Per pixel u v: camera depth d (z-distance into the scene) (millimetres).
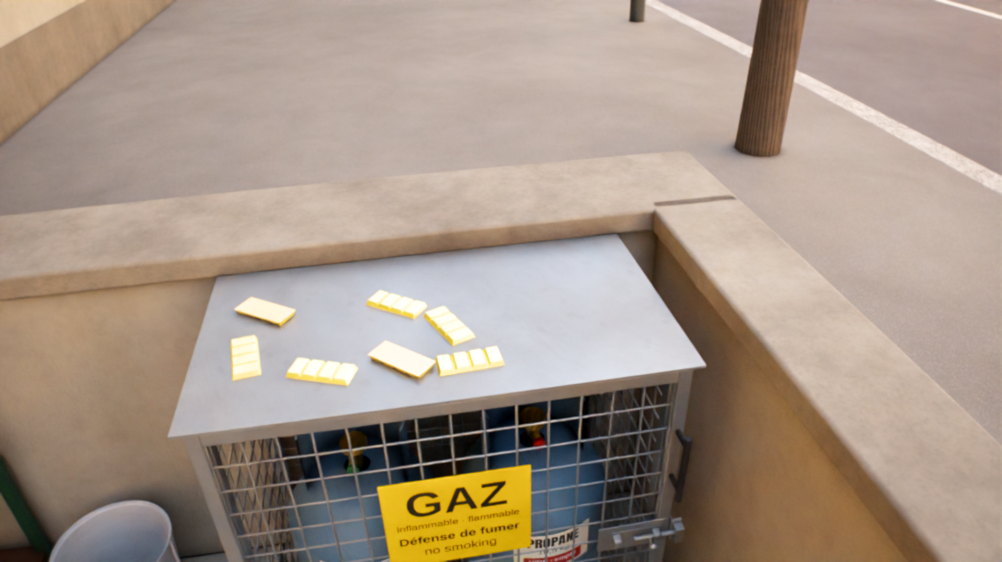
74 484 1522
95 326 1333
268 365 1070
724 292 1137
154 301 1328
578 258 1326
